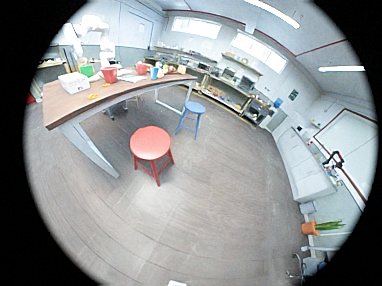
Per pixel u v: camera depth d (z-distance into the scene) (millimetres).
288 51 1185
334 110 926
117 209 425
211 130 1614
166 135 612
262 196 1006
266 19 742
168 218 558
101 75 302
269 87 2294
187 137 1290
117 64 1657
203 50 2281
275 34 1010
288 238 545
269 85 2253
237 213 759
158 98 1752
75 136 183
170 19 1605
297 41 755
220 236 548
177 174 882
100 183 471
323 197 712
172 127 1314
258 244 506
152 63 2934
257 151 1758
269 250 445
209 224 618
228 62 2326
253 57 1908
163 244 389
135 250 278
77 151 473
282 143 2323
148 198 611
